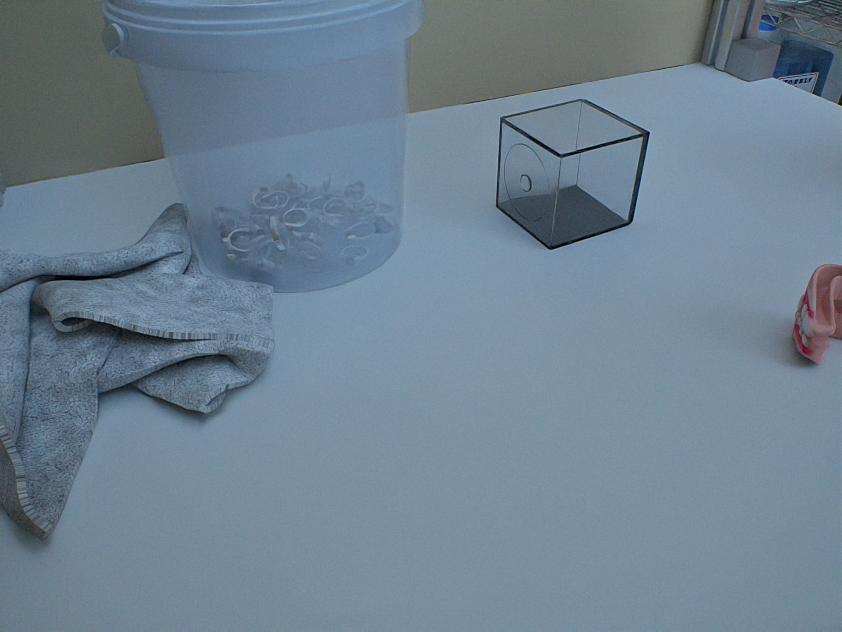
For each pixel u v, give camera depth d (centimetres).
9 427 34.1
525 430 37.0
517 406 38.4
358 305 46.1
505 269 49.1
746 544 31.3
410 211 56.0
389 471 35.0
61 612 29.3
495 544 31.6
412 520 32.7
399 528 32.3
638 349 42.0
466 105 73.8
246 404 39.0
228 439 36.9
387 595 29.7
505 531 32.1
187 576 30.6
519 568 30.6
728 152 63.5
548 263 49.6
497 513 32.9
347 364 41.5
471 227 53.8
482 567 30.6
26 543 32.1
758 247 50.7
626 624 28.4
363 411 38.4
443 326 44.2
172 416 38.4
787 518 32.3
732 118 69.7
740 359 41.1
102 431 37.6
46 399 37.3
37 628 28.8
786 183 58.5
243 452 36.2
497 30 70.8
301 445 36.5
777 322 43.8
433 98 72.4
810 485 33.8
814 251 50.2
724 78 78.9
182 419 38.2
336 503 33.5
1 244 53.3
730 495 33.4
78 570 30.9
